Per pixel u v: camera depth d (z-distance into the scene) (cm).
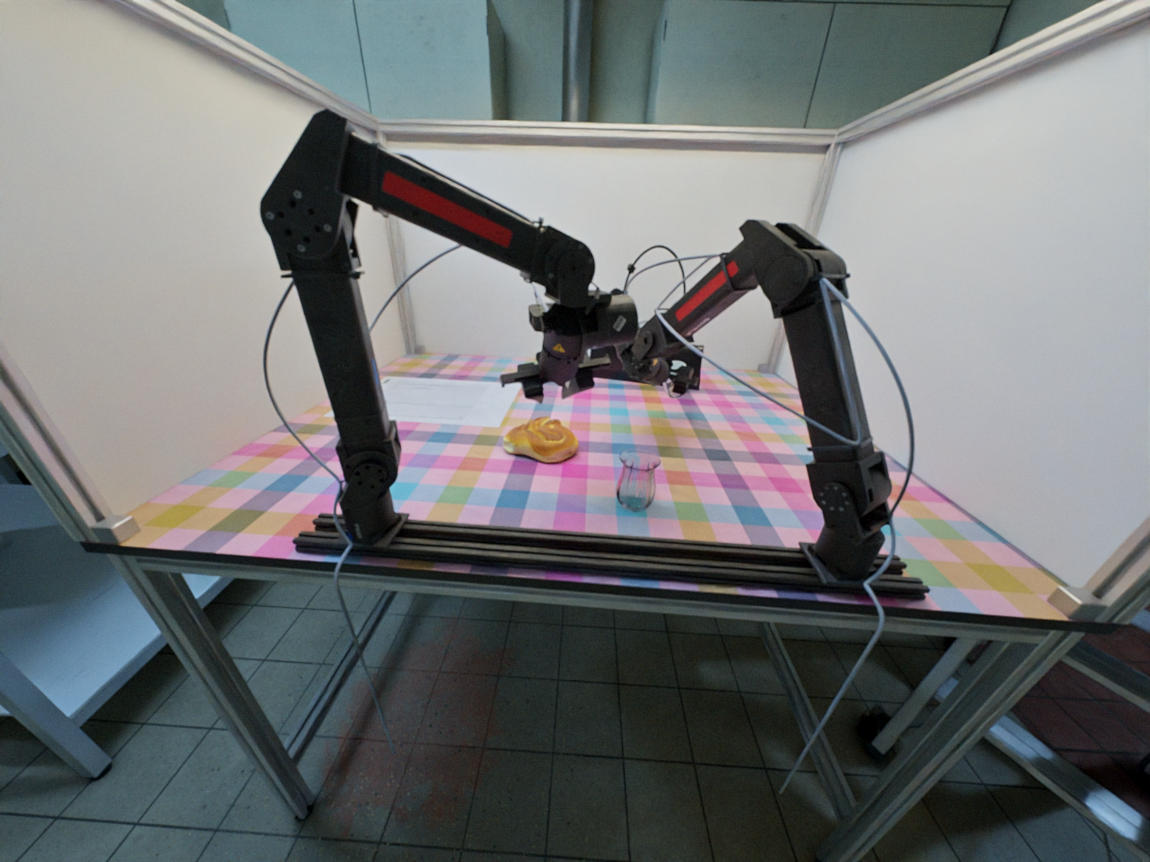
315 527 53.5
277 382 81.3
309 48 137.3
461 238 37.6
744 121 141.1
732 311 126.0
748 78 135.7
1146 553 41.2
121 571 54.3
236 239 70.1
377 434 43.5
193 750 104.0
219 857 86.4
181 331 61.7
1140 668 135.0
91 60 49.0
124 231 53.5
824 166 106.1
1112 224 47.8
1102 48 49.8
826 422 44.0
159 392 59.1
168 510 56.8
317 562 49.2
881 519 45.9
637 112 164.8
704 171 109.4
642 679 125.4
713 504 63.0
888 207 85.2
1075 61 52.6
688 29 130.6
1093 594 45.4
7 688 80.5
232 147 68.3
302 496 61.0
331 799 96.0
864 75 133.9
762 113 139.9
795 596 46.7
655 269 121.9
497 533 52.0
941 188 72.2
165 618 58.6
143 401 57.1
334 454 72.9
